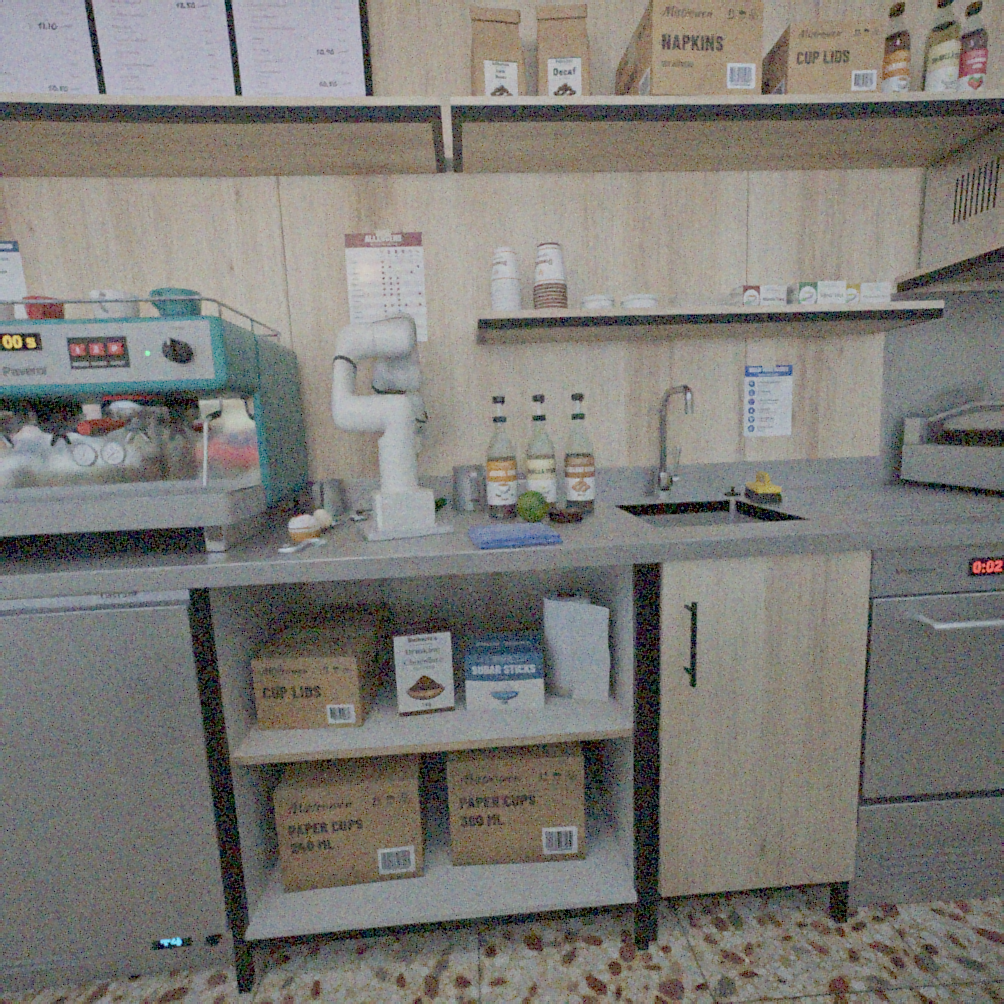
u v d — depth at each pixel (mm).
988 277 1622
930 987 1098
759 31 1269
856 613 1107
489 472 1336
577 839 1257
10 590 967
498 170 1514
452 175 1523
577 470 1344
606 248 1578
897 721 1148
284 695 1174
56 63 1402
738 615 1090
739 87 1280
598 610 1227
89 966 1174
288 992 1131
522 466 1650
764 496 1442
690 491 1678
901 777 1167
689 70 1262
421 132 1303
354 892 1203
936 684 1142
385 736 1146
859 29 1289
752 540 1046
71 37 1396
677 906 1289
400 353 1274
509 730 1151
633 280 1595
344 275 1541
